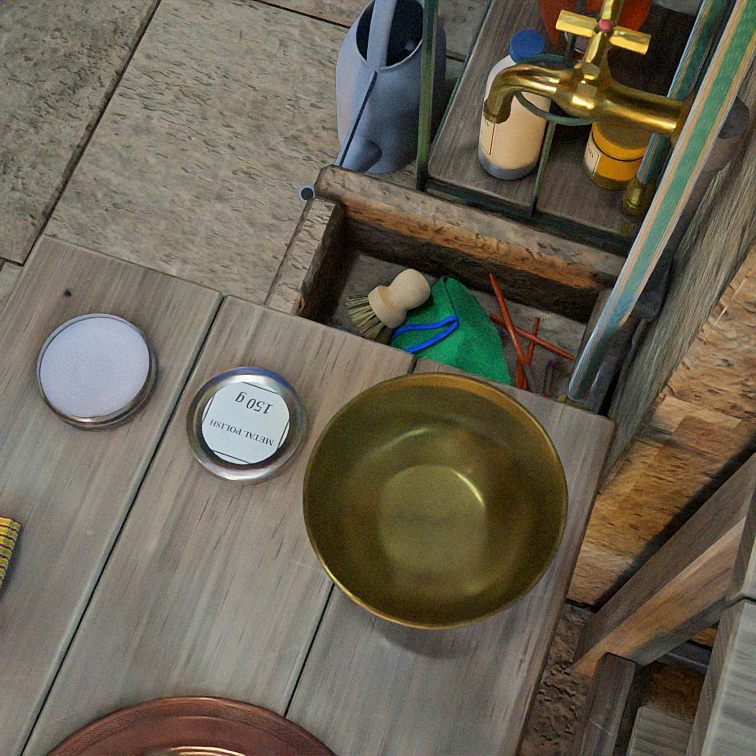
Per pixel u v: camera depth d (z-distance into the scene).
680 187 0.645
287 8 1.834
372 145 1.640
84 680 0.750
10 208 1.707
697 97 0.590
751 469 0.784
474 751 0.734
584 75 0.796
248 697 0.746
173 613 0.764
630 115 0.814
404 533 0.779
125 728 0.731
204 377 0.822
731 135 0.791
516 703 0.744
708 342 0.730
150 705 0.735
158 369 0.824
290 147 1.741
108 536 0.782
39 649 0.757
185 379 0.824
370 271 1.481
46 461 0.801
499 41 1.498
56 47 1.805
